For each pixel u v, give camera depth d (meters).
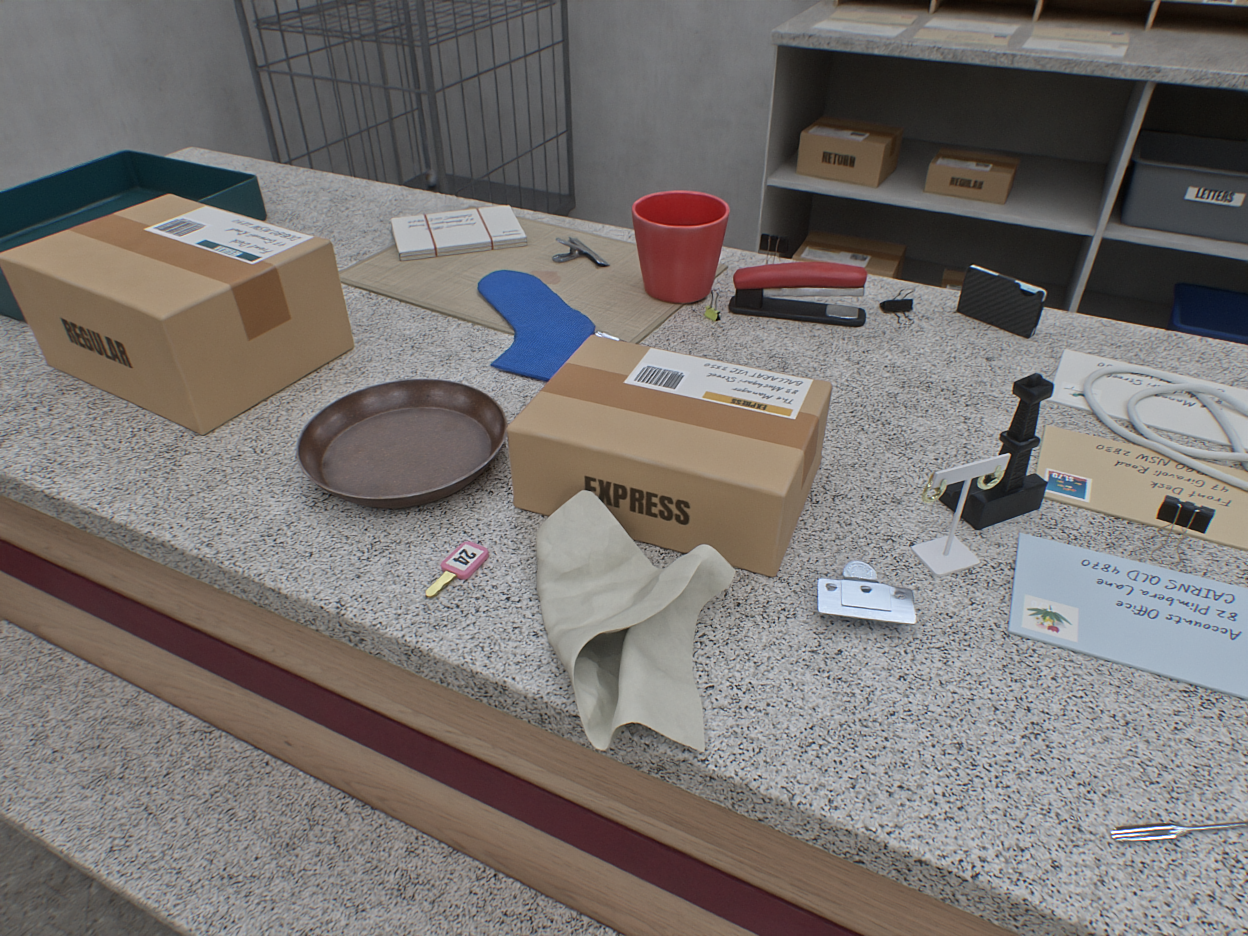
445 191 2.647
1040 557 0.652
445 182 2.632
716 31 2.945
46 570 0.902
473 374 0.871
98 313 0.768
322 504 0.711
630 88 3.192
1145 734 0.532
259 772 0.896
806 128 2.530
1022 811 0.492
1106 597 0.619
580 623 0.586
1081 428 0.790
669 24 3.002
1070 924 0.446
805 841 0.511
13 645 1.034
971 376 0.862
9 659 1.017
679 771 0.530
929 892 0.485
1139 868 0.465
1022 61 2.052
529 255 1.089
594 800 0.659
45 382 0.863
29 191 1.148
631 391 0.694
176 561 0.687
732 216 3.290
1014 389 0.634
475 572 0.647
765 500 0.600
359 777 0.842
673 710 0.526
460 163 3.714
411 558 0.659
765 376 0.711
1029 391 0.621
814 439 0.663
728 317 0.964
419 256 1.080
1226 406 0.812
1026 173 2.569
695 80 3.068
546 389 0.697
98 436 0.789
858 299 0.996
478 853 0.814
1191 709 0.546
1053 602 0.616
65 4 2.444
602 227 1.169
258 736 0.903
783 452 0.628
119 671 0.987
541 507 0.693
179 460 0.759
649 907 0.717
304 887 0.801
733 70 2.991
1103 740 0.529
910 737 0.531
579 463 0.649
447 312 0.969
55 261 0.801
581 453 0.643
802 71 2.574
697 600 0.600
